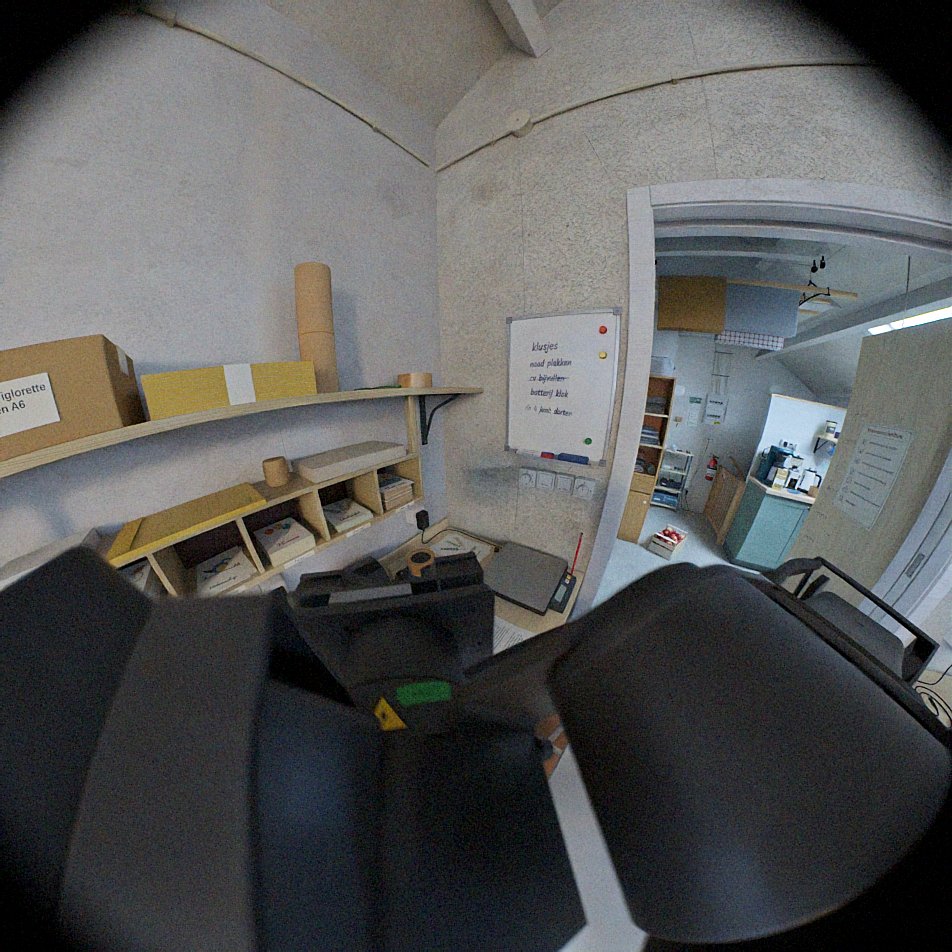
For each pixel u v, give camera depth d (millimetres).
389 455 605
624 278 468
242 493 406
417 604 104
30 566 115
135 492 294
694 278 915
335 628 98
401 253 621
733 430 2338
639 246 405
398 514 914
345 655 87
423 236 657
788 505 1369
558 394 686
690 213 320
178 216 204
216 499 381
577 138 336
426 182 574
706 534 2392
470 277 704
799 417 1345
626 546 2347
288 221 359
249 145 215
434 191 613
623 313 507
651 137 252
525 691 51
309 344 439
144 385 191
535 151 407
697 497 2880
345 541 745
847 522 480
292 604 106
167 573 273
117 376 176
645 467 2329
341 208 431
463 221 626
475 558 145
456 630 113
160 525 281
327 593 109
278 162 274
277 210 330
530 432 783
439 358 893
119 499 271
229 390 284
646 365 517
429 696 68
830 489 594
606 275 489
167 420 220
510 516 960
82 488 215
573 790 253
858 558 402
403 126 415
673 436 2837
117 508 270
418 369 825
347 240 483
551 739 752
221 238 280
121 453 264
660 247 1035
